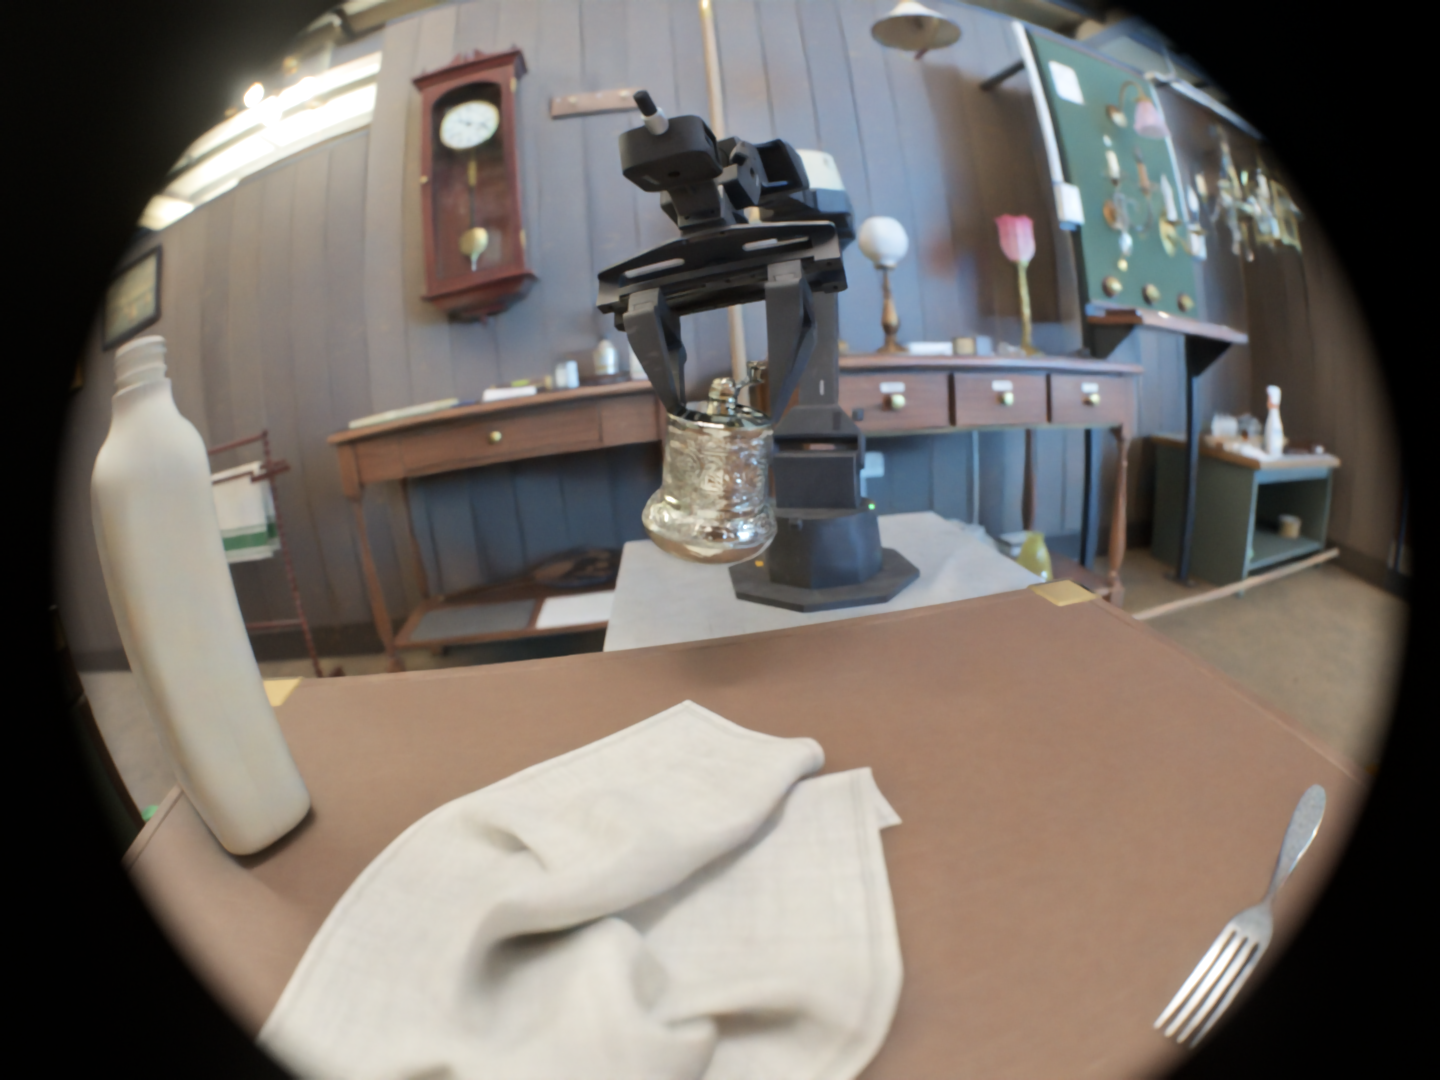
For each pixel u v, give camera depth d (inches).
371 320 63.93
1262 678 47.19
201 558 6.74
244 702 7.44
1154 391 83.32
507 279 60.64
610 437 56.58
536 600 69.05
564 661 15.06
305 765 10.37
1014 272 74.57
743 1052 5.01
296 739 11.33
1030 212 72.15
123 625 6.08
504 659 72.88
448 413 52.41
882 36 47.42
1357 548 63.40
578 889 6.16
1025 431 74.46
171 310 55.22
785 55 61.24
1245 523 64.06
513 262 60.21
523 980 5.63
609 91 59.41
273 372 62.75
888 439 78.84
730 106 63.00
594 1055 4.19
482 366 68.44
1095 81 50.95
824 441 26.75
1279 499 79.63
